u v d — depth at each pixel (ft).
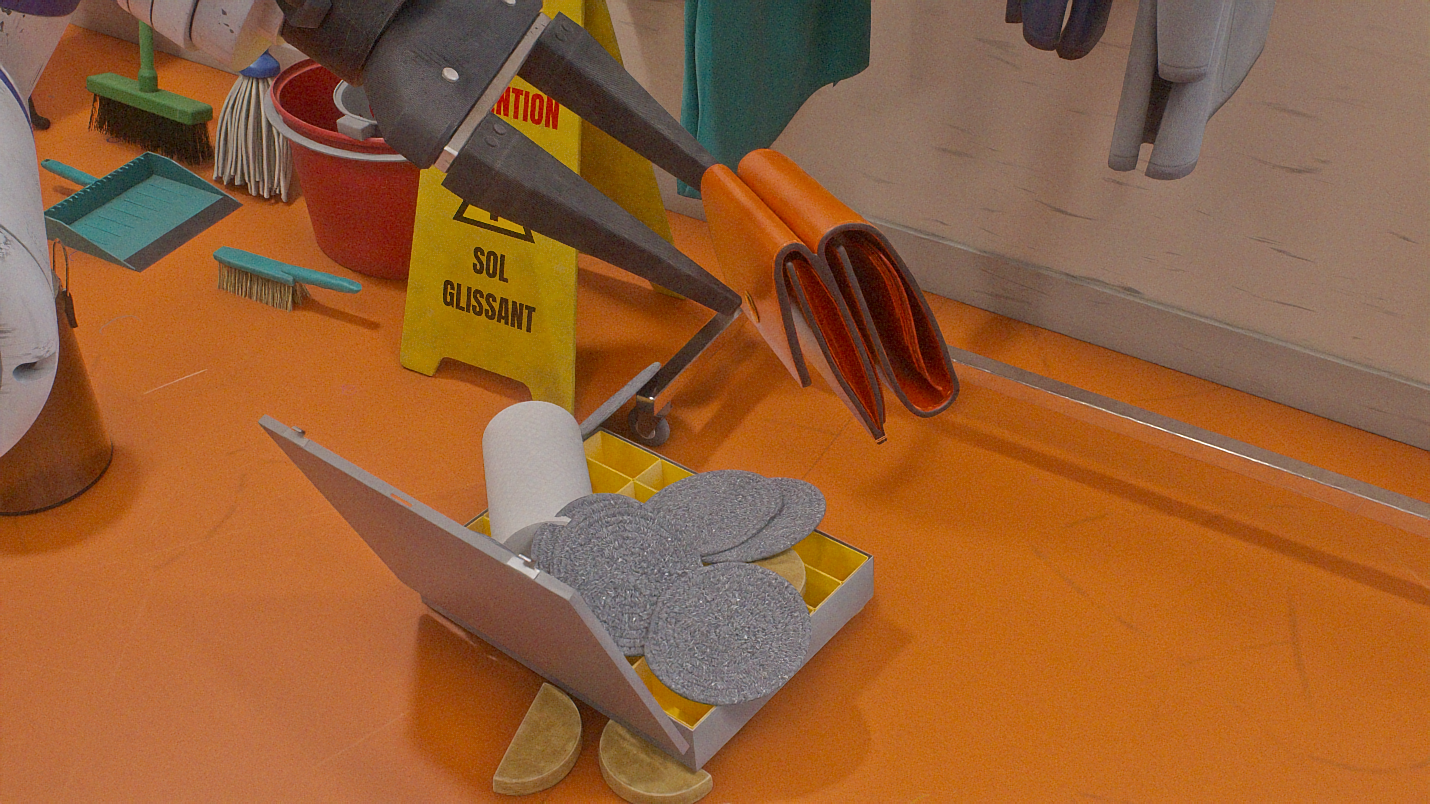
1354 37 5.728
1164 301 6.839
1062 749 5.191
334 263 7.629
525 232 6.329
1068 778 5.091
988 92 6.704
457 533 4.235
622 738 5.097
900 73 6.887
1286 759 5.163
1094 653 5.552
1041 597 5.782
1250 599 5.785
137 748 5.141
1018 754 5.172
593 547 5.159
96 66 9.455
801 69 6.045
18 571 5.823
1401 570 5.922
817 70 6.293
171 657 5.478
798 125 7.359
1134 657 5.538
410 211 7.202
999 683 5.430
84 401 6.075
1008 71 6.592
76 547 5.936
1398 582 5.868
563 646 4.565
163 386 6.787
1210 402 6.786
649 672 5.173
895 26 6.760
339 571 5.849
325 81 7.666
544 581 4.043
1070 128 6.591
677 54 7.500
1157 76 4.585
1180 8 4.127
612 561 5.173
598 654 4.318
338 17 1.539
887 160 7.200
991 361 6.225
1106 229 6.785
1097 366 6.997
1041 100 6.588
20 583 5.770
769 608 5.115
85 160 8.470
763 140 5.863
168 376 6.847
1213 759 5.161
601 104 1.752
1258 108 6.090
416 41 1.551
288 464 6.361
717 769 5.106
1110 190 6.662
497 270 6.468
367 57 1.564
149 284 7.456
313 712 5.281
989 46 6.571
